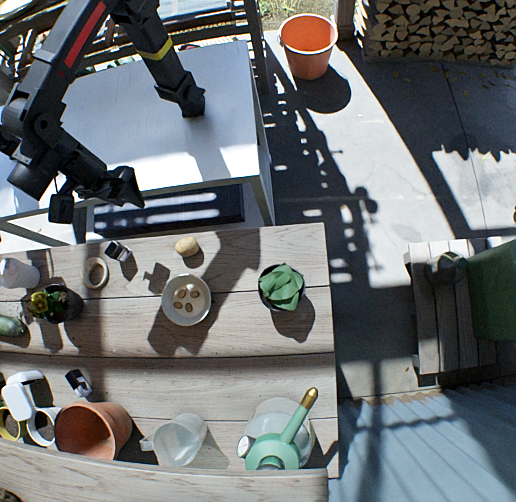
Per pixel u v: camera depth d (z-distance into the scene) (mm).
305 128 1640
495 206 1438
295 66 1593
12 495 315
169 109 827
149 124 828
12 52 1520
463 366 1254
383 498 565
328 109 1641
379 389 1390
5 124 402
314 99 1661
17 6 1054
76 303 751
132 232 1395
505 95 1516
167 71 614
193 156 793
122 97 858
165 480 306
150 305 767
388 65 1639
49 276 819
